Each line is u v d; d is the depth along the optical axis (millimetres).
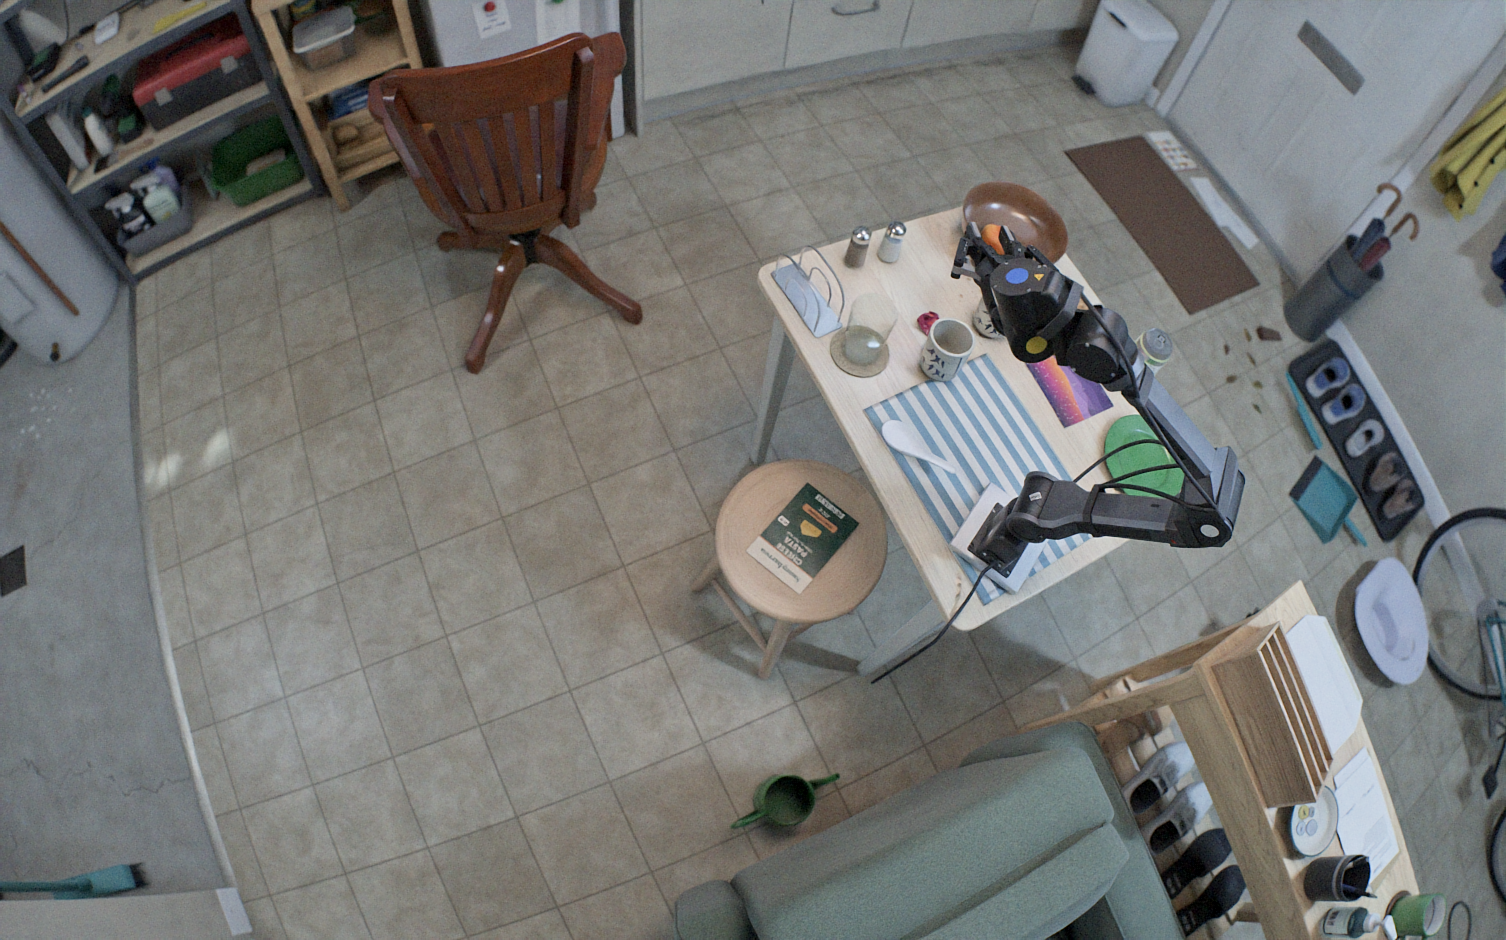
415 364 2113
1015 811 1000
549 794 1698
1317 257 2306
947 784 1307
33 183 1635
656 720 1781
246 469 1964
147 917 1129
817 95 2615
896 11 2368
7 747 1564
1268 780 967
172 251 2184
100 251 2095
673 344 2171
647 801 1705
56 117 1570
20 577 1774
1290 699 949
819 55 2447
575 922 1581
